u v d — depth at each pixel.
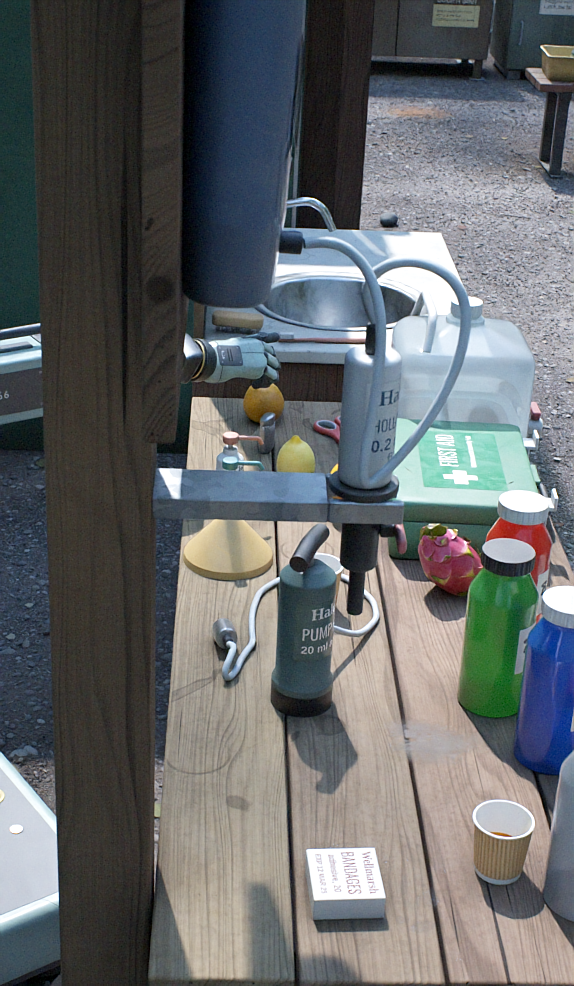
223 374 2.271
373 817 1.581
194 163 1.047
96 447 1.222
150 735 1.357
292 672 1.722
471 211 6.856
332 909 1.431
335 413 2.565
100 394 1.201
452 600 2.003
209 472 1.310
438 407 1.214
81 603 1.288
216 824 1.560
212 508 1.266
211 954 1.390
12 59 3.605
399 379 1.239
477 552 2.088
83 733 1.349
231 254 1.071
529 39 9.676
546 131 7.691
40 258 1.150
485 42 9.639
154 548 1.331
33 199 3.760
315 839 1.545
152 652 1.347
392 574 2.061
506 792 1.630
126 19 1.071
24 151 3.706
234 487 1.285
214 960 1.383
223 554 2.030
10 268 3.839
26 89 3.638
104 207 1.132
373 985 1.368
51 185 1.124
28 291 3.867
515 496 1.829
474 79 9.767
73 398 1.202
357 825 1.568
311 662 1.714
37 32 1.074
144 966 1.476
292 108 1.055
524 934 1.431
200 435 2.457
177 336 1.036
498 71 10.100
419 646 1.894
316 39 4.715
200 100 1.025
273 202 1.062
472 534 2.075
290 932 1.421
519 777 1.655
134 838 1.404
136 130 1.107
